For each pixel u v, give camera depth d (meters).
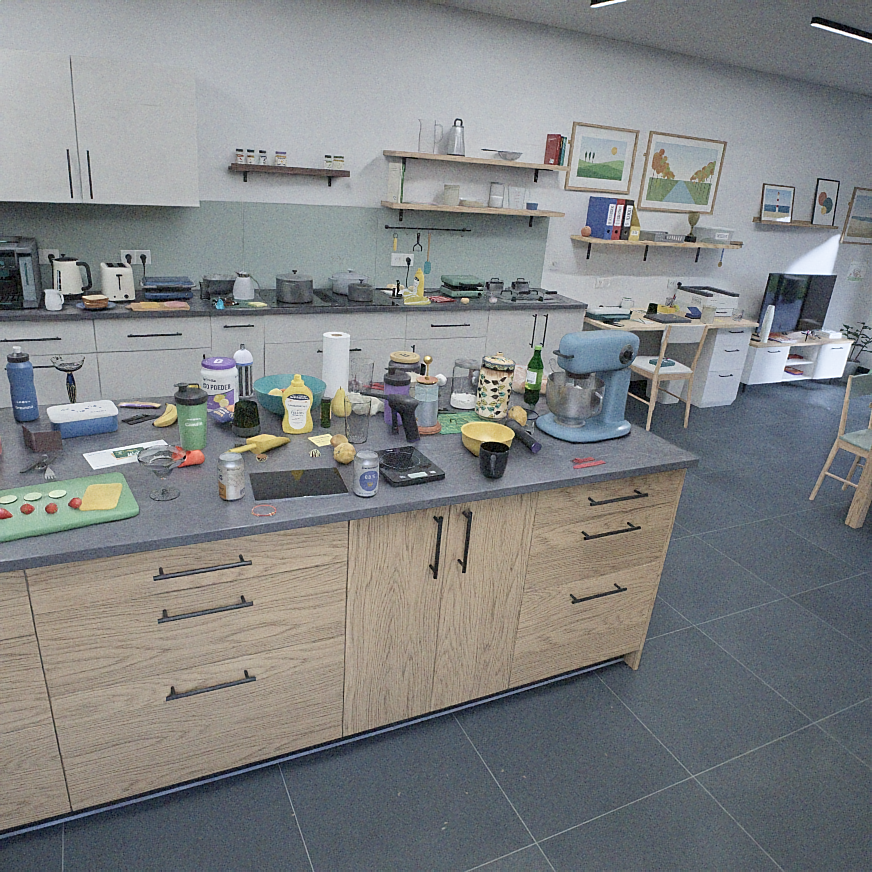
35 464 1.825
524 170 4.938
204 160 4.017
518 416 2.378
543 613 2.279
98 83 3.359
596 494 2.173
